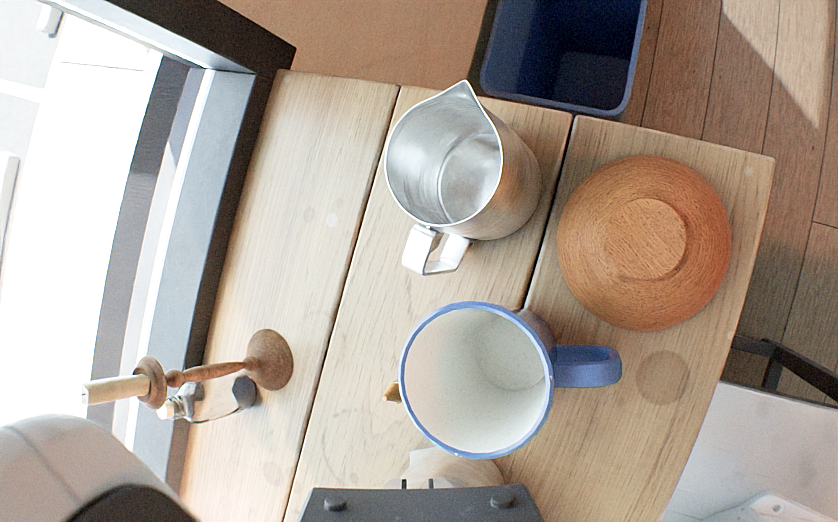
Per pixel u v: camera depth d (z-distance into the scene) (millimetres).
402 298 380
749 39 1042
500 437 250
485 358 338
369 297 393
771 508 353
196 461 462
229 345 455
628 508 282
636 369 297
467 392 306
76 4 321
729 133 1049
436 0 729
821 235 921
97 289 611
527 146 339
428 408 267
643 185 270
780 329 940
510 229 328
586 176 329
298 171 441
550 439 315
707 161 293
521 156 284
